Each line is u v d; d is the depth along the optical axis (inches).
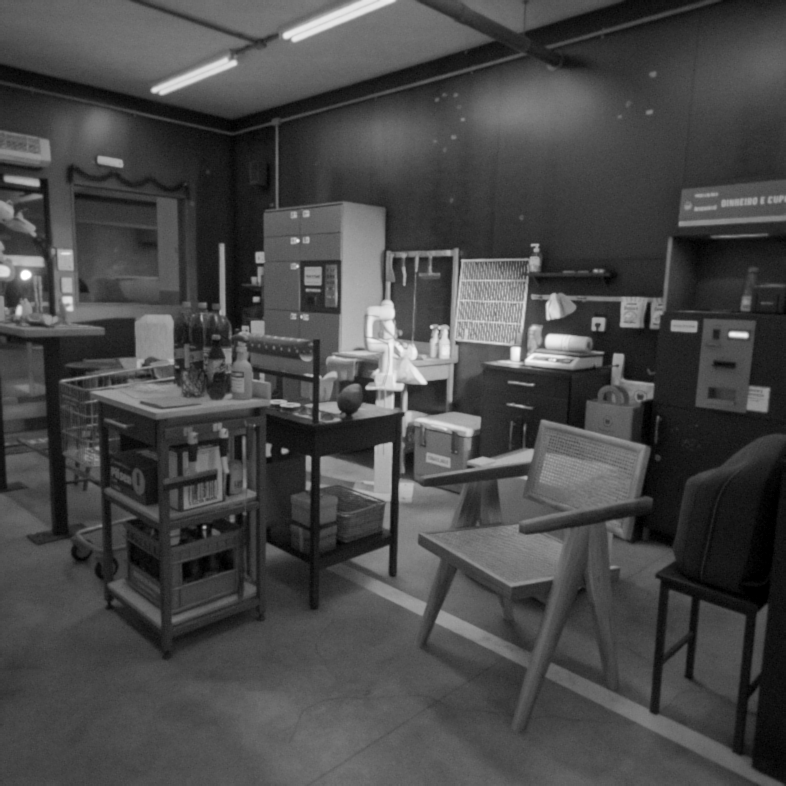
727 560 72.74
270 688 82.80
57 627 96.34
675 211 125.29
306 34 161.61
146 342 178.22
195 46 178.89
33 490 158.72
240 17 158.85
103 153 222.81
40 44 182.02
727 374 121.09
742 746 73.42
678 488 129.34
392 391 157.72
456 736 74.87
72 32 172.39
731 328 119.96
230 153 255.81
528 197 165.48
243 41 174.08
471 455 162.10
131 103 227.35
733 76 130.94
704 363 123.74
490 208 173.82
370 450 206.32
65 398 110.94
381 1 143.08
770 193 114.02
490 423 156.50
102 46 181.56
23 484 162.18
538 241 164.51
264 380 223.46
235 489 97.04
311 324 202.83
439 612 103.28
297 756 71.07
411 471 183.50
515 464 98.02
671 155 140.32
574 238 157.56
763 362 116.93
